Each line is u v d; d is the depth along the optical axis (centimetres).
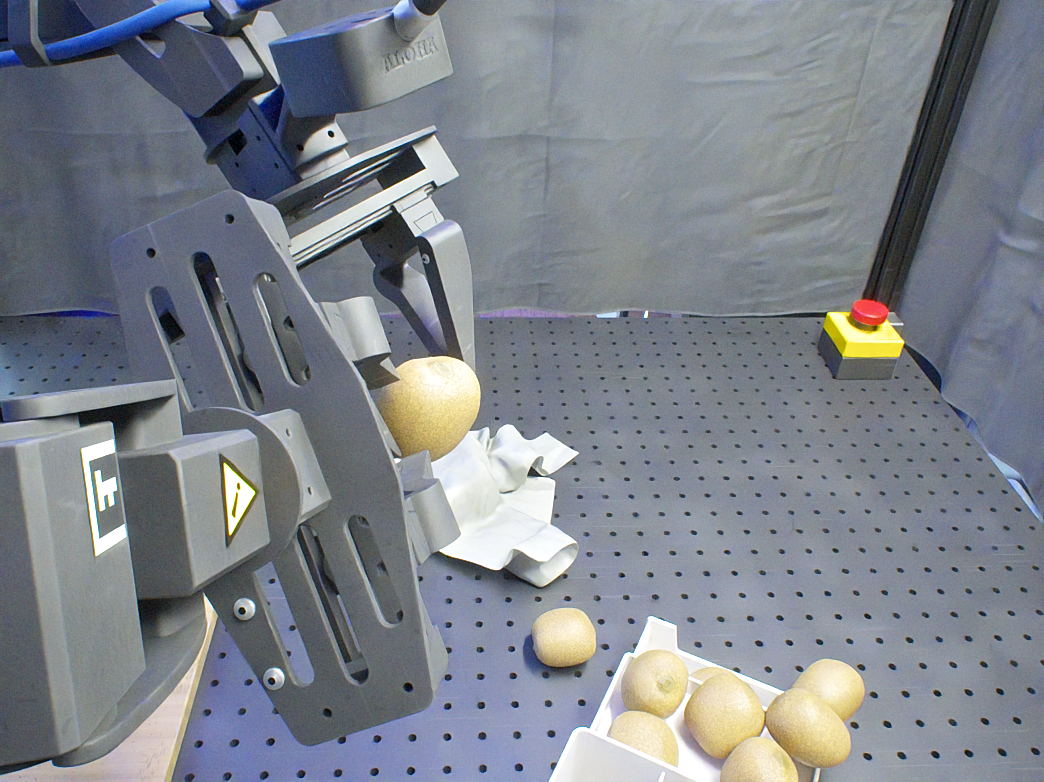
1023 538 81.1
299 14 89.9
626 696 56.6
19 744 11.8
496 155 99.9
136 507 16.6
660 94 97.6
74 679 12.1
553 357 103.9
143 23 31.7
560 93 96.5
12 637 11.7
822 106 98.4
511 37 92.9
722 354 105.7
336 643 23.7
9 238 102.2
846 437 92.9
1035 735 64.1
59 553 12.1
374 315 27.4
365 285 108.2
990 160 92.8
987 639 71.2
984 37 91.0
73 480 12.9
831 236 108.5
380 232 39.1
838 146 101.6
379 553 24.6
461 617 71.3
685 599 73.7
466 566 75.9
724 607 73.1
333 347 22.9
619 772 50.9
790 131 99.8
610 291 111.1
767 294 112.0
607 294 111.2
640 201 104.9
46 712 11.8
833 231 108.1
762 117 98.4
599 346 106.2
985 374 93.8
